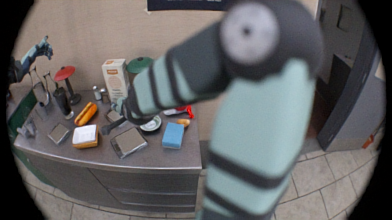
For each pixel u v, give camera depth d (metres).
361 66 1.024
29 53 0.278
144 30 0.752
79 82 0.887
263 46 0.094
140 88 0.239
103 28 0.713
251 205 0.119
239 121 0.121
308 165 1.518
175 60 0.174
